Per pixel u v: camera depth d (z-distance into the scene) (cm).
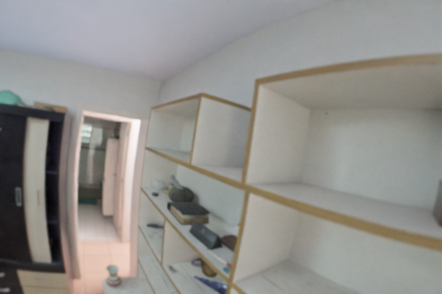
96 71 182.3
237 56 109.0
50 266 112.4
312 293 43.4
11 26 78.5
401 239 20.4
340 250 50.0
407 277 30.9
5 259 86.4
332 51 61.9
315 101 56.5
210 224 91.5
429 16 31.4
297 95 54.5
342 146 56.1
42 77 146.9
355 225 27.4
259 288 46.5
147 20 96.3
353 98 45.5
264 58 90.9
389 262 36.7
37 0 61.9
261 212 52.5
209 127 79.8
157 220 143.7
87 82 177.9
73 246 171.3
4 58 115.2
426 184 33.4
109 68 186.7
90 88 180.7
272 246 57.6
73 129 172.7
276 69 84.0
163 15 91.2
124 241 293.9
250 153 51.2
